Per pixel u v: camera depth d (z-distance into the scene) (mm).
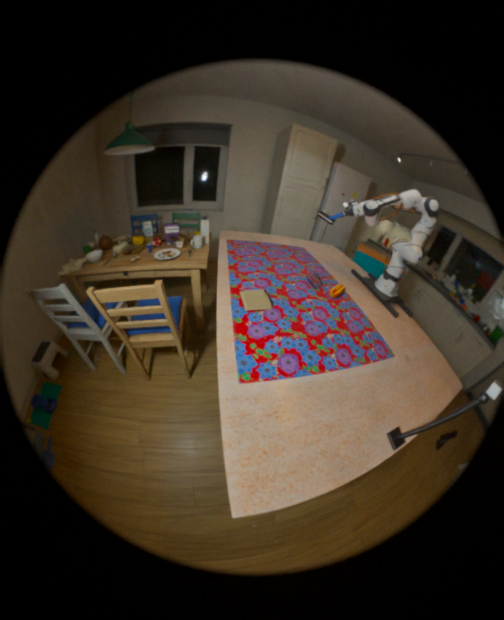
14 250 476
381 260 1664
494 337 915
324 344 591
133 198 1830
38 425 519
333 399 434
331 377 490
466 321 1220
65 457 495
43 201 634
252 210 2264
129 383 1071
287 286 847
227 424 352
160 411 989
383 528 436
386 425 373
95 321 850
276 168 1656
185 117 1133
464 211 1169
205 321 1704
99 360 1124
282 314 677
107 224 1832
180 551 345
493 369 926
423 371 548
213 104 1074
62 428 622
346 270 1211
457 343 1343
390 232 2780
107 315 646
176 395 1106
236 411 380
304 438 347
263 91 877
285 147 1336
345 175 1482
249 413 381
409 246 731
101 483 502
